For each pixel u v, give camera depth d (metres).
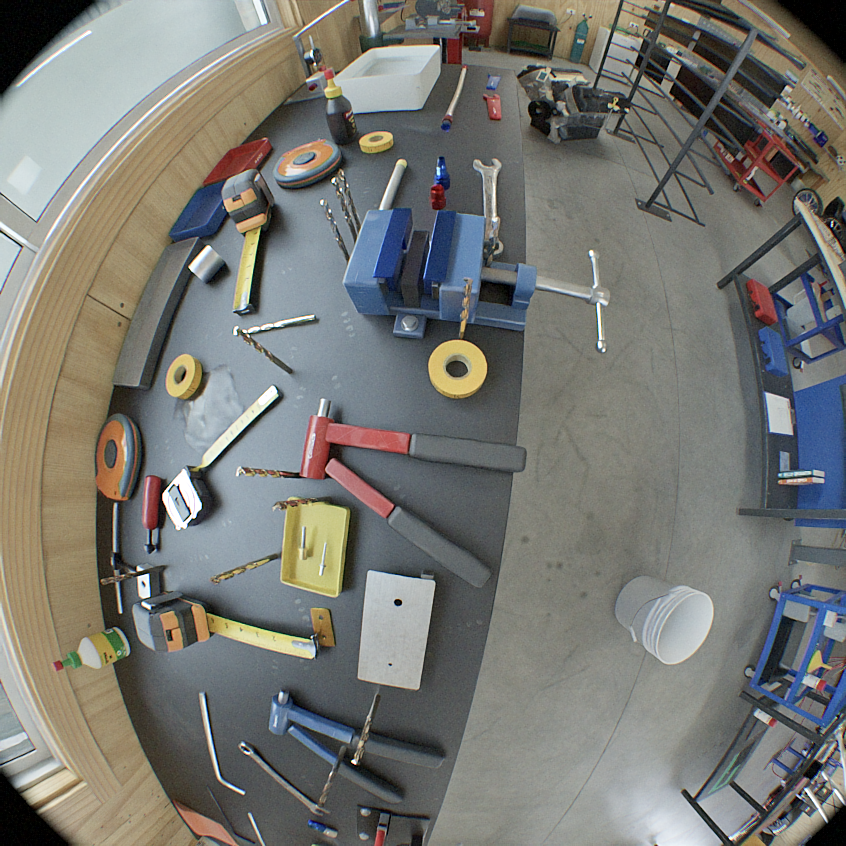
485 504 0.321
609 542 1.175
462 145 0.413
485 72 0.492
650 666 1.057
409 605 0.289
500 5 1.339
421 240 0.302
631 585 1.102
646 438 1.239
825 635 0.550
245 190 0.309
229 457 0.334
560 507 1.206
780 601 0.917
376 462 0.330
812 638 0.562
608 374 1.288
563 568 1.166
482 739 1.031
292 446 0.334
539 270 1.377
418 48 0.404
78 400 0.288
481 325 0.351
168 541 0.318
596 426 1.253
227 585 0.309
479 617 0.301
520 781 0.959
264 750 0.264
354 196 0.393
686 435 1.235
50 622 0.165
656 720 0.982
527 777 0.963
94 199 0.187
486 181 0.384
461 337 0.335
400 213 0.280
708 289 1.366
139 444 0.334
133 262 0.338
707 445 1.223
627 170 1.542
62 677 0.139
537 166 1.522
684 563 1.139
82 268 0.225
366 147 0.401
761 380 1.050
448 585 0.308
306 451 0.306
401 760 0.249
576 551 1.175
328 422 0.315
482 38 1.888
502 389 0.339
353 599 0.307
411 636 0.283
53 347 0.211
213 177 0.415
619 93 1.070
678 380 1.278
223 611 0.304
